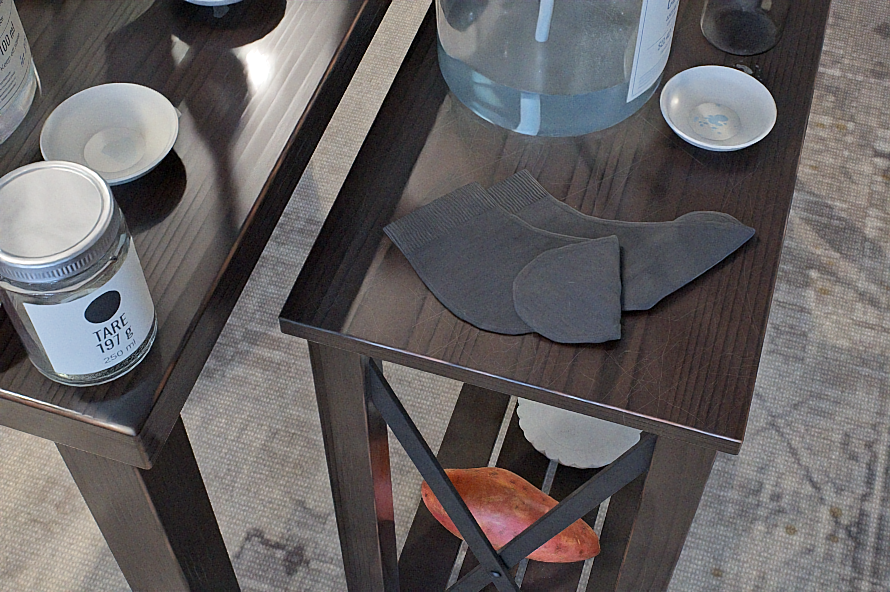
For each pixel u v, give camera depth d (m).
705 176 0.845
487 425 1.452
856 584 1.510
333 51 0.787
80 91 0.767
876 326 1.735
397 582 1.185
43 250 0.566
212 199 0.715
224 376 1.690
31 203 0.582
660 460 0.795
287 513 1.570
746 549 1.538
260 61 0.782
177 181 0.723
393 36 2.086
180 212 0.709
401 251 0.805
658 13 0.787
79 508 1.574
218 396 1.671
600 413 0.747
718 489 1.587
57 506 1.575
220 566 0.947
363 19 0.817
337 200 0.833
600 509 1.572
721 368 0.754
